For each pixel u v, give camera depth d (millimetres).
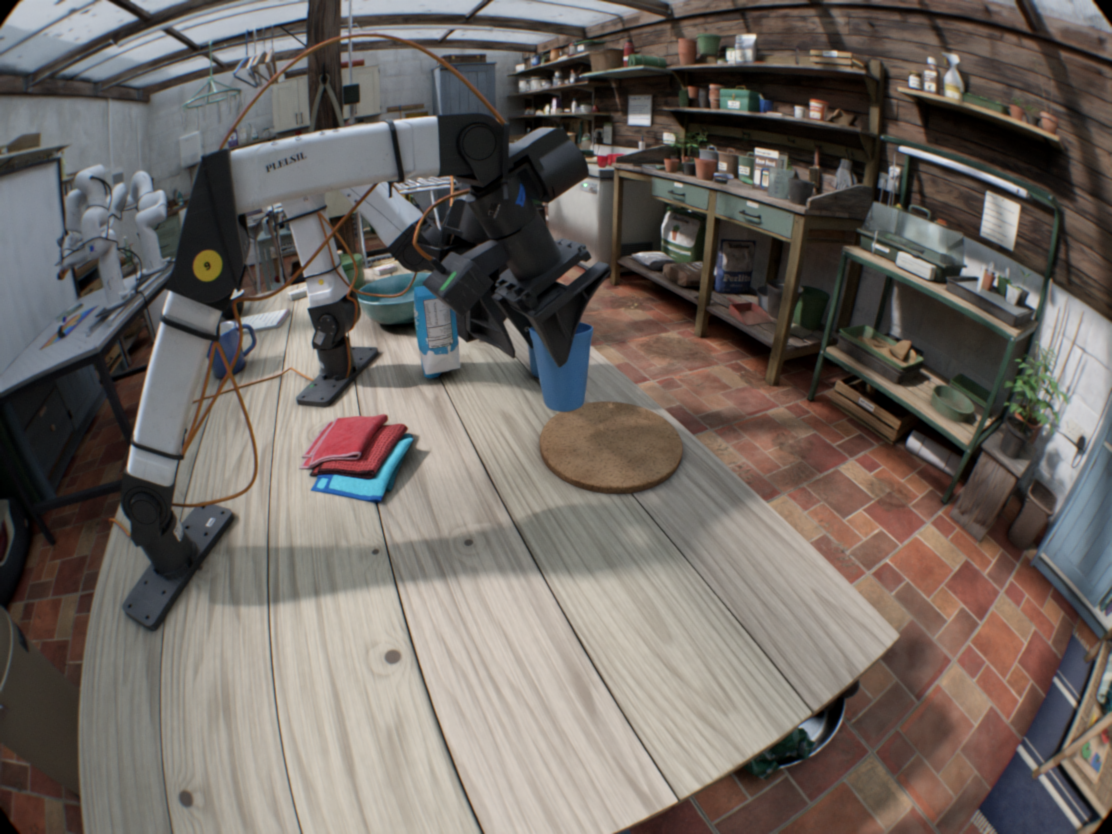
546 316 483
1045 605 1016
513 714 351
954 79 1182
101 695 274
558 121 4799
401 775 297
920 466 1755
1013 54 836
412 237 648
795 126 2267
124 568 425
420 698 359
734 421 2057
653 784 296
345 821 254
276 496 562
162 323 322
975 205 1444
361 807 267
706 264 2540
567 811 279
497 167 402
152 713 284
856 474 1735
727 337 2790
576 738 333
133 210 3447
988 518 1304
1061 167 906
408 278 1075
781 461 1819
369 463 587
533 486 590
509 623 429
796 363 2534
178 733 278
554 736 335
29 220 1111
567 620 439
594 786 297
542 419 710
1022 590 1111
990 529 1393
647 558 494
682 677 377
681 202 2575
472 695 365
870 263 1672
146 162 3635
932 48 1242
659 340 2727
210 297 323
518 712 353
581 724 344
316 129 1316
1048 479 1345
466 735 333
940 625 1099
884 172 1860
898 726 867
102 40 1170
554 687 374
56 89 1319
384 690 362
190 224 285
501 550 505
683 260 3262
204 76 3274
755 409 2135
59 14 580
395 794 282
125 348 2602
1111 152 593
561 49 4289
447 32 3856
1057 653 830
